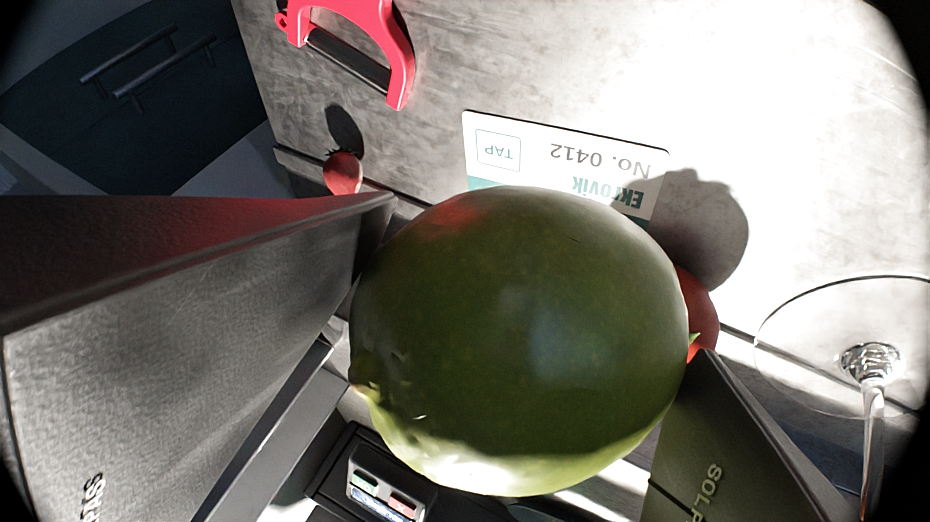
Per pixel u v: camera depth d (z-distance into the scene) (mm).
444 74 175
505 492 70
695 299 164
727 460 61
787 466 51
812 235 145
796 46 108
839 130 117
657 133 149
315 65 206
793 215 144
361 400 438
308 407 388
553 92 158
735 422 64
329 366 398
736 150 139
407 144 215
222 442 61
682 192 161
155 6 746
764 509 50
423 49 171
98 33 685
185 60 609
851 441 209
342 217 64
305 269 61
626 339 64
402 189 244
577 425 62
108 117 521
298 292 62
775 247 157
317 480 492
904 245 127
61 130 506
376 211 77
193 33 665
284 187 330
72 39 669
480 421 61
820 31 102
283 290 57
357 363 71
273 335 61
